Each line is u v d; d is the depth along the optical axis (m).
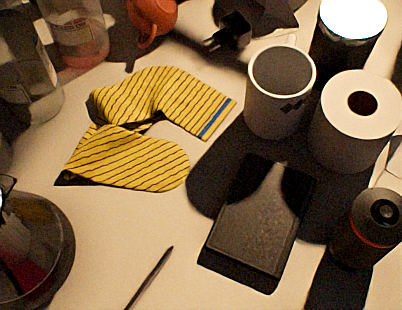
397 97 0.627
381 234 0.512
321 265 0.631
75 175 0.681
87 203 0.671
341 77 0.641
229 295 0.615
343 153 0.641
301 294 0.615
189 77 0.760
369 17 0.646
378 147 0.628
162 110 0.717
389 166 0.693
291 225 0.638
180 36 0.799
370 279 0.623
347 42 0.637
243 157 0.701
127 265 0.632
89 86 0.756
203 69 0.770
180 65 0.773
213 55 0.782
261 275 0.626
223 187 0.680
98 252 0.640
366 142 0.607
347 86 0.634
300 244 0.644
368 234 0.515
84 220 0.660
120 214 0.663
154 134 0.718
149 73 0.764
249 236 0.631
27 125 0.726
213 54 0.783
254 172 0.671
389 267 0.630
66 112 0.736
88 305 0.610
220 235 0.632
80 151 0.687
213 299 0.613
